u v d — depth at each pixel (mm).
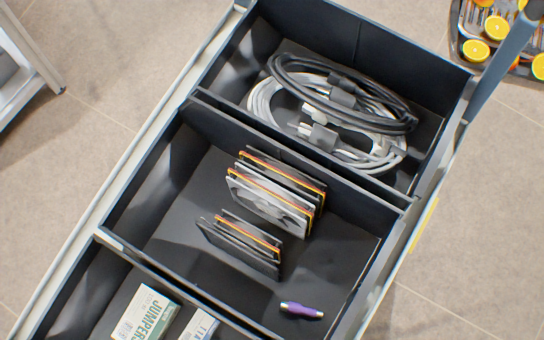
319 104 785
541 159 1494
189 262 835
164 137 831
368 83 898
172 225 854
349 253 831
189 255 839
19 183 1526
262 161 746
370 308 810
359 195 713
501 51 684
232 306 813
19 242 1473
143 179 837
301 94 788
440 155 710
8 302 1421
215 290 821
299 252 835
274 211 772
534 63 1503
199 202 863
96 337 804
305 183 735
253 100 844
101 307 810
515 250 1419
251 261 779
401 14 1650
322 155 717
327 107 784
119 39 1657
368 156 821
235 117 780
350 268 824
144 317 782
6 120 1458
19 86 1455
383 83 904
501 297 1383
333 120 847
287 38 945
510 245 1424
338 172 750
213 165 881
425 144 880
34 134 1571
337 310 806
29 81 1470
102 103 1592
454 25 1589
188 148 872
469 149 1511
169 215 859
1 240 1476
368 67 886
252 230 750
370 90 898
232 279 826
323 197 739
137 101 1589
